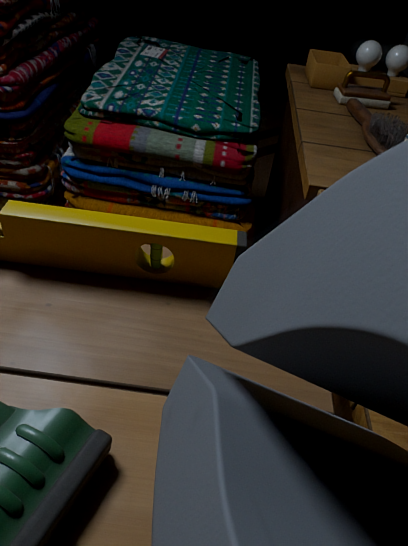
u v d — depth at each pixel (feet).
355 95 3.105
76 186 3.059
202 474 0.171
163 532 0.180
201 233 1.163
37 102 3.241
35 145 3.438
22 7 3.035
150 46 3.783
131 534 0.763
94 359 1.028
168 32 14.387
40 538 0.686
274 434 0.202
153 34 13.983
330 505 0.182
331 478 0.200
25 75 3.024
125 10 11.741
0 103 3.018
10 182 3.430
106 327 1.104
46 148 3.659
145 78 3.271
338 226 0.165
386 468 0.243
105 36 10.936
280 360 0.202
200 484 0.168
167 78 3.338
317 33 12.416
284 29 11.720
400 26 11.571
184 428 0.217
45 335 1.064
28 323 1.085
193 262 1.192
